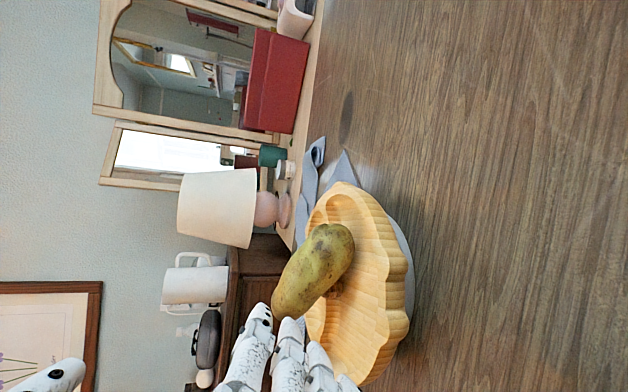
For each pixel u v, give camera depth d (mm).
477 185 184
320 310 325
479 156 185
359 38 393
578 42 138
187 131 1074
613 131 122
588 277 125
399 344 242
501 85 176
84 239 1002
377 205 227
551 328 136
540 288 143
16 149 913
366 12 380
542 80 152
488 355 165
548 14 153
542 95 152
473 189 187
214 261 971
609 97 124
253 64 776
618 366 113
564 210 136
